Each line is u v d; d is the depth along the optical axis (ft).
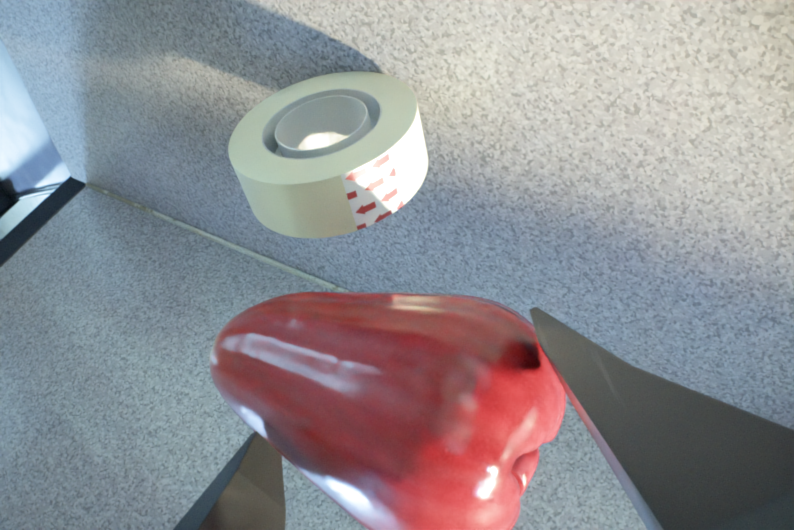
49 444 0.830
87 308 0.995
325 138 0.648
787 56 0.408
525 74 0.545
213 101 0.805
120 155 1.050
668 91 0.483
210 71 0.764
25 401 0.881
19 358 0.936
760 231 0.524
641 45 0.468
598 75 0.508
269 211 0.563
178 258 1.051
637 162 0.547
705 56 0.445
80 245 1.096
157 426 0.842
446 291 0.838
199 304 0.981
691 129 0.495
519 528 0.711
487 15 0.522
